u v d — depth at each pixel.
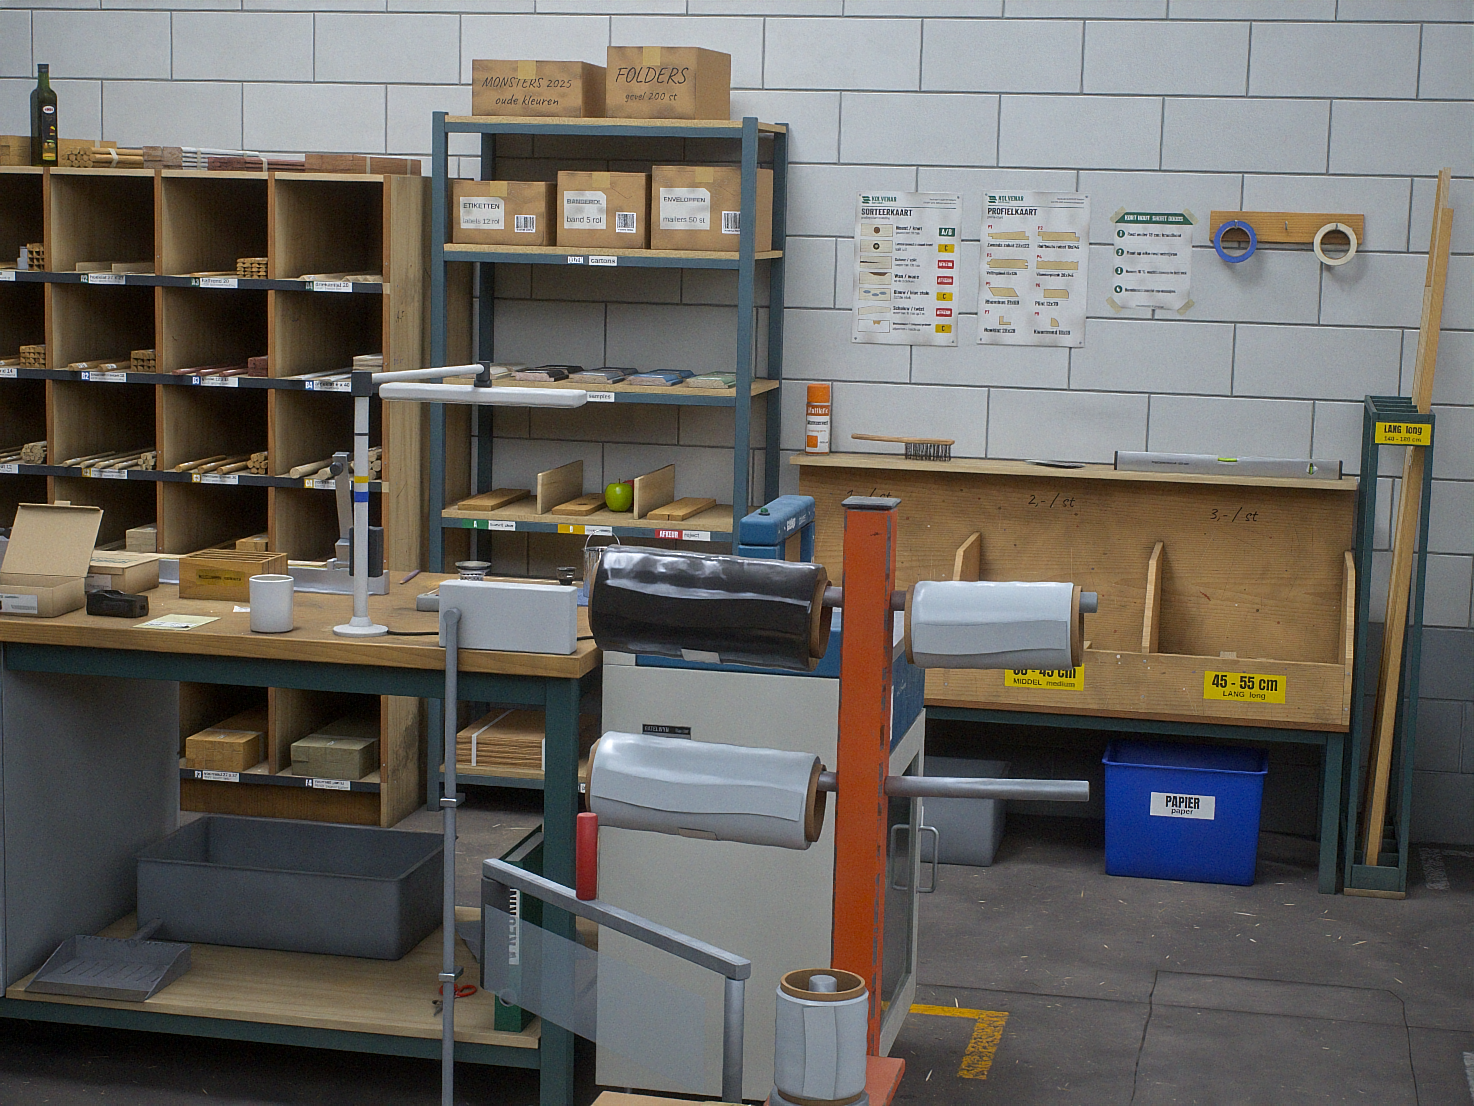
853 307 7.060
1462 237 6.701
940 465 6.888
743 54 7.034
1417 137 6.691
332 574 5.065
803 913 4.504
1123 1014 5.396
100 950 4.962
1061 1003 5.460
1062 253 6.921
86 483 7.054
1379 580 6.863
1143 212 6.863
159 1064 4.942
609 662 4.517
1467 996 5.580
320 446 7.040
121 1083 4.832
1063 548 7.000
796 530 4.987
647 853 4.550
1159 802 6.454
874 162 6.998
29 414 7.373
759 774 2.690
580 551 7.323
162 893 5.093
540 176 7.201
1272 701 6.337
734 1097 2.474
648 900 4.561
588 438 7.273
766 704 4.467
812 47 6.992
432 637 4.577
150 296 7.391
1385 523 6.840
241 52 7.337
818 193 7.042
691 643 2.678
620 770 2.714
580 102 6.716
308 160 6.621
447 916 4.515
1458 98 6.657
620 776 2.710
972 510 7.039
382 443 6.651
